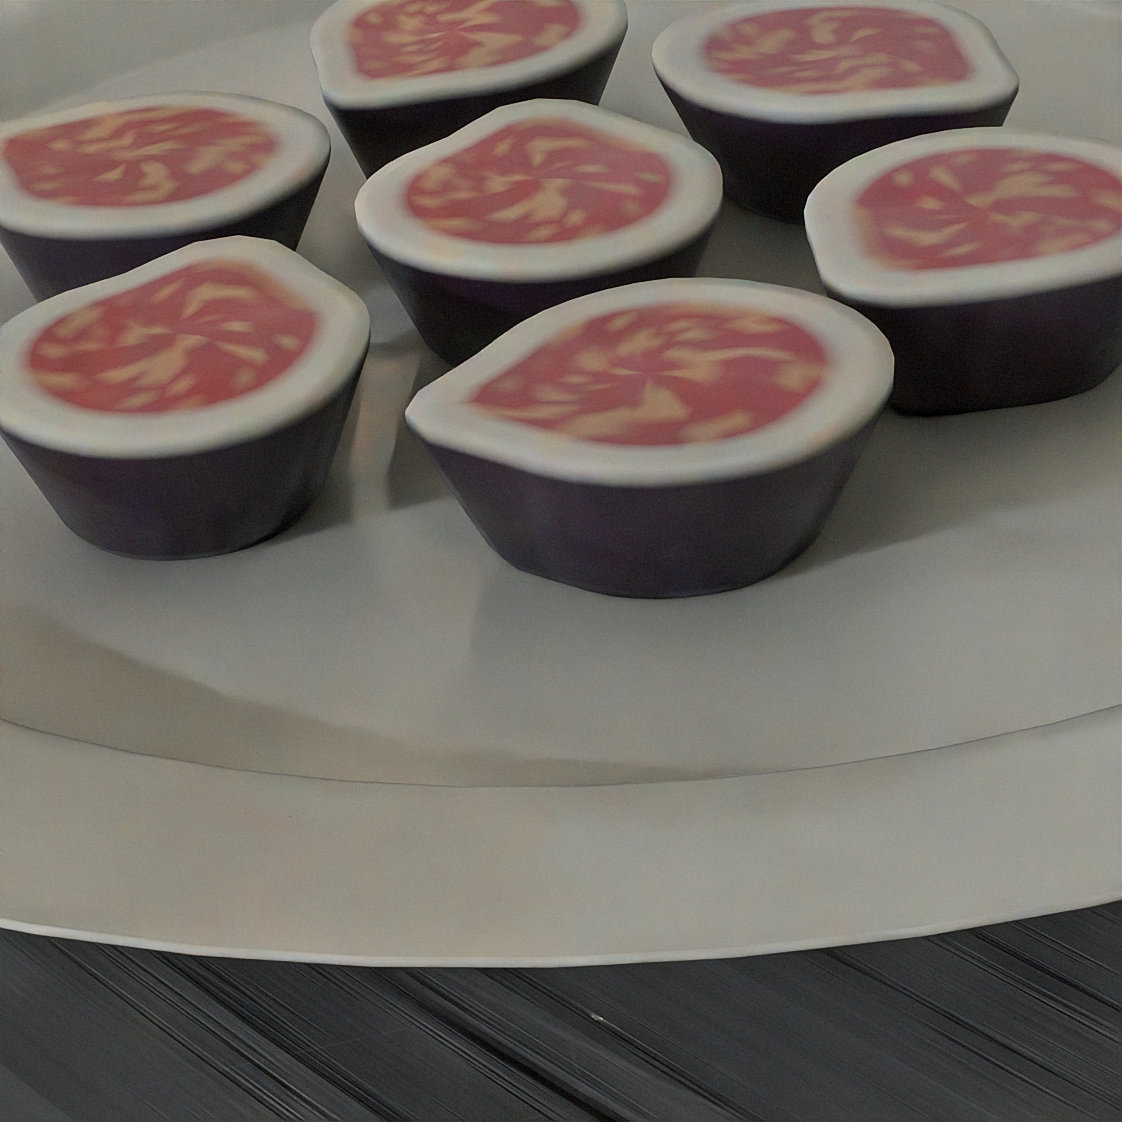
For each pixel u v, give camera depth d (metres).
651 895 0.254
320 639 0.325
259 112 0.402
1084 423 0.353
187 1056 0.281
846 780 0.275
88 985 0.292
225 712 0.314
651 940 0.245
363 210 0.371
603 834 0.268
